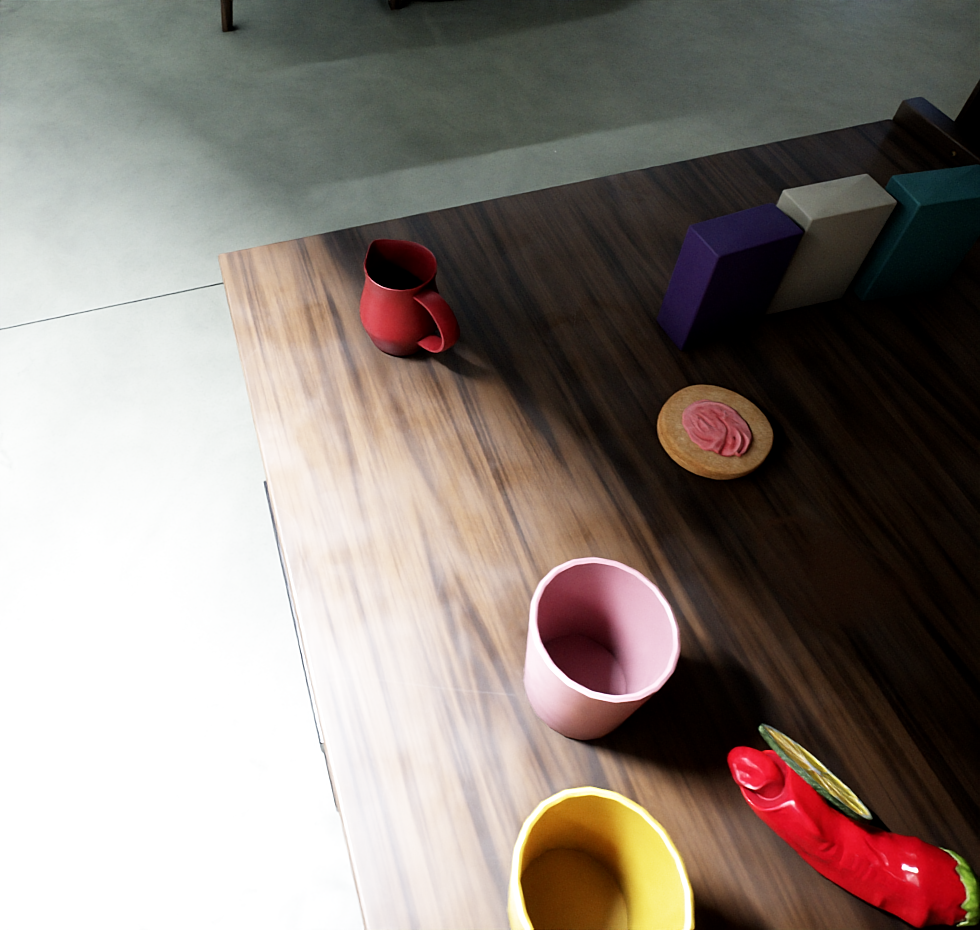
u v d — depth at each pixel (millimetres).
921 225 622
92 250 1563
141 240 1577
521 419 614
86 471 1234
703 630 505
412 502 570
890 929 404
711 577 527
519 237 748
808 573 527
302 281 719
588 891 414
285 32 2090
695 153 1705
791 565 531
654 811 441
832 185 623
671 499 566
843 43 1972
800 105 1807
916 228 623
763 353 649
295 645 1050
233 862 895
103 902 874
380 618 516
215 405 1309
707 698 479
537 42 2019
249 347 670
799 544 541
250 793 939
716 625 507
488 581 530
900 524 548
